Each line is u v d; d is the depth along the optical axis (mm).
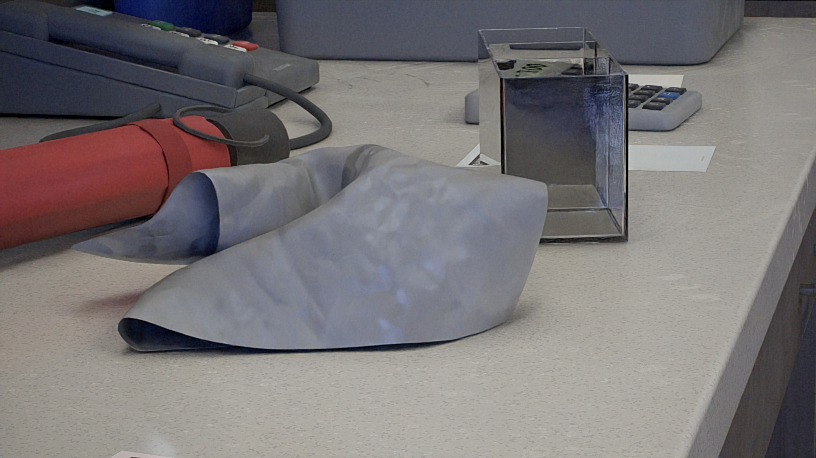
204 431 717
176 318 812
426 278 815
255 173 858
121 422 729
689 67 1562
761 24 1812
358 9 1628
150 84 1361
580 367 783
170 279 837
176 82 1355
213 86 1347
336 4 1632
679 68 1558
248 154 1107
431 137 1287
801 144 1234
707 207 1063
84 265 968
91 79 1373
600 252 969
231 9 1824
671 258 954
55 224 988
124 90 1367
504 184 832
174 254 870
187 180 837
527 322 849
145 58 1375
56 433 719
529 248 837
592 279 918
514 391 755
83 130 1312
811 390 1917
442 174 832
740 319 850
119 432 718
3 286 931
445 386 763
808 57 1601
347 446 697
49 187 977
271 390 763
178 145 1056
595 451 686
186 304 819
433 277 815
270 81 1367
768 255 959
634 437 700
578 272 932
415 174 832
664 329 834
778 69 1541
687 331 830
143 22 1519
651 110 1293
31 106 1391
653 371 776
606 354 800
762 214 1043
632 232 1010
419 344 820
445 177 831
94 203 1004
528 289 903
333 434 711
